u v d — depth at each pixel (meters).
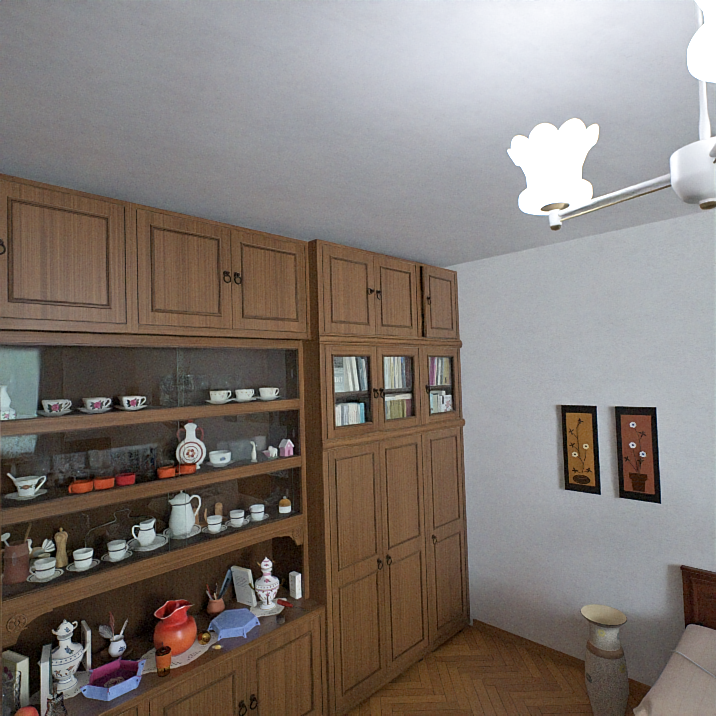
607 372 2.789
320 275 2.529
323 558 2.479
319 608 2.440
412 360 3.056
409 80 1.276
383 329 2.867
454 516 3.302
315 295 2.528
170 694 1.896
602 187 2.084
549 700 2.627
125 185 1.905
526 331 3.136
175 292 2.037
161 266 1.999
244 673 2.131
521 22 1.074
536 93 1.354
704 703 1.847
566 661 2.934
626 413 2.697
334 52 1.155
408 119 1.473
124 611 2.185
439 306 3.255
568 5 1.028
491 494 3.312
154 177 1.838
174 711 1.904
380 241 2.833
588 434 2.839
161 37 1.086
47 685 1.700
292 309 2.476
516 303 3.185
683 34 1.130
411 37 1.112
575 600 2.914
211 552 2.177
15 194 1.649
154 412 2.020
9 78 1.215
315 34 1.092
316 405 2.520
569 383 2.941
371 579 2.698
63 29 1.052
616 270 2.756
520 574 3.162
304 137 1.564
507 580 3.227
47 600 1.720
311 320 2.550
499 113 1.454
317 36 1.099
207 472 2.183
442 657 3.052
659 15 1.066
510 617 3.212
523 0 1.010
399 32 1.094
